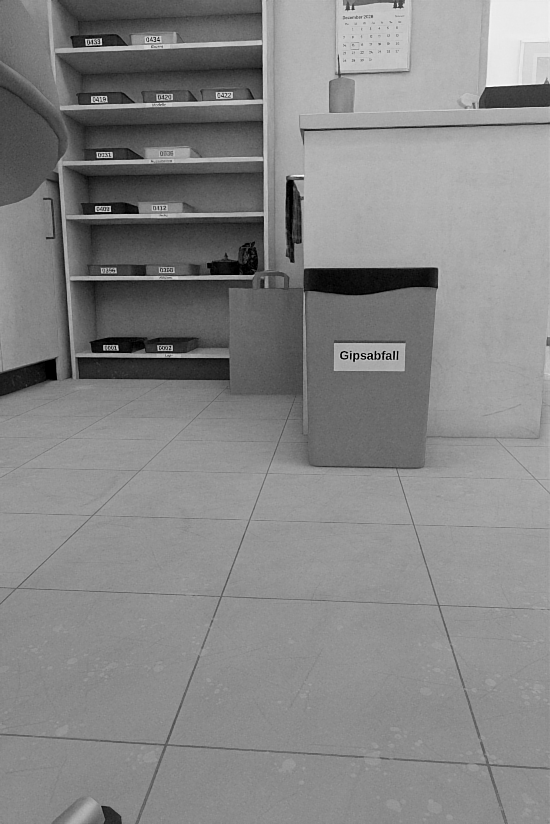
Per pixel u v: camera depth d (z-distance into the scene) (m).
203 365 2.921
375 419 1.510
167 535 1.136
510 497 1.325
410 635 0.812
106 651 0.780
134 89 2.958
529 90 1.677
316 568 1.002
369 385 1.494
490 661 0.755
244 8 2.795
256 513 1.242
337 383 1.500
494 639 0.802
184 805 0.550
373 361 1.480
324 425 1.525
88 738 0.632
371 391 1.497
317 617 0.856
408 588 0.936
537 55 3.990
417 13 2.800
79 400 2.440
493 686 0.709
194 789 0.567
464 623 0.839
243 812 0.543
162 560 1.034
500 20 3.989
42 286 2.731
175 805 0.550
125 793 0.563
